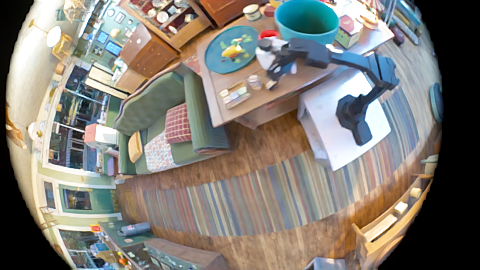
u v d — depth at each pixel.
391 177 0.429
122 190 2.552
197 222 1.346
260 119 1.190
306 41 0.273
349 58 0.226
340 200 0.724
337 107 0.552
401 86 0.519
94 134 1.480
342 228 0.572
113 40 3.448
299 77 0.578
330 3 0.548
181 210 1.514
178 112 1.190
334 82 0.594
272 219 0.990
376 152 0.649
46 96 1.348
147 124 1.601
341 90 0.562
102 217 1.830
